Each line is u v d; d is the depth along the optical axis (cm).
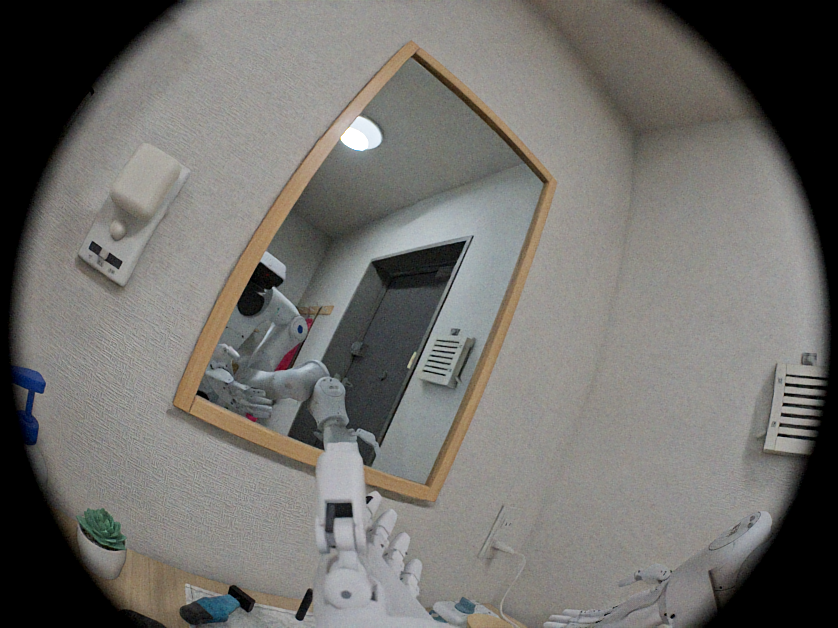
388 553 22.4
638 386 69.9
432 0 51.3
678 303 69.4
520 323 65.1
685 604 18.6
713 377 56.2
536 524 72.2
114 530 23.6
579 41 76.8
